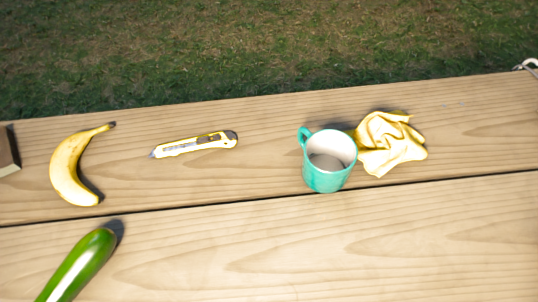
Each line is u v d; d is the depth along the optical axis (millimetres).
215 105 662
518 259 497
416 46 1774
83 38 1877
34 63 1783
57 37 1886
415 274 489
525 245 507
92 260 468
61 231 537
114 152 612
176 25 1913
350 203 549
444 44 1777
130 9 2000
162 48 1818
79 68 1756
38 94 1669
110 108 1610
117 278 497
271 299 477
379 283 484
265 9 1966
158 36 1869
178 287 488
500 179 564
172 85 1676
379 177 557
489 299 470
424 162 584
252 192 563
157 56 1787
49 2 2053
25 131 641
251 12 1955
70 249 521
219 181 576
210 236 526
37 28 1930
